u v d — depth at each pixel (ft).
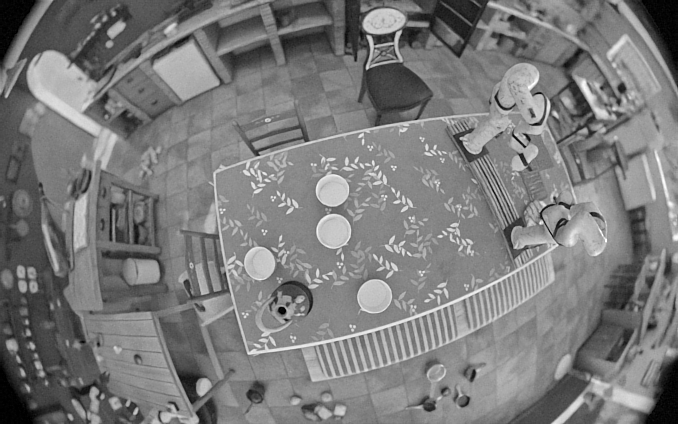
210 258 5.688
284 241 3.293
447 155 3.519
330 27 6.212
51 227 2.127
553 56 6.627
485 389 4.653
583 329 4.643
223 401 4.769
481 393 4.632
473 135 3.083
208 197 6.041
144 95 5.447
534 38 5.632
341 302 3.105
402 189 3.413
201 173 6.204
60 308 2.862
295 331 3.019
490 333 5.072
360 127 6.356
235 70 7.065
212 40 5.020
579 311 4.860
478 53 7.211
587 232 1.265
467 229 3.267
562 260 5.363
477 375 4.802
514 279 3.857
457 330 3.763
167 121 6.734
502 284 3.839
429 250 3.222
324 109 6.511
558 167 3.469
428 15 5.446
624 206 5.572
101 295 2.869
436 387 4.816
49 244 1.983
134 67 4.023
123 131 6.385
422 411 4.649
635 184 4.319
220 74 6.303
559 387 3.984
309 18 5.517
